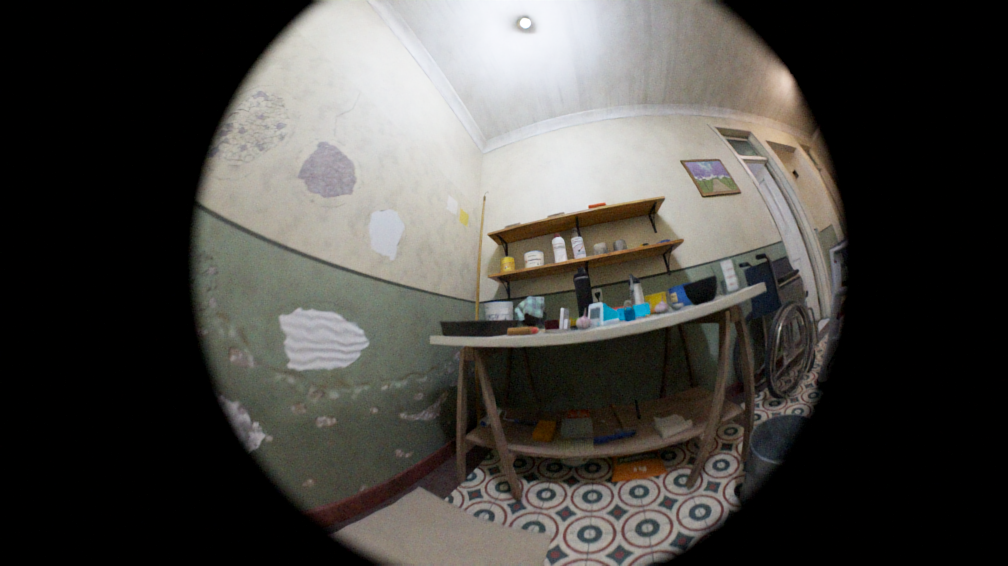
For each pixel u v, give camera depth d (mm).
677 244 834
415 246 870
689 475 189
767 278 428
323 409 251
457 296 1151
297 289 298
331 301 413
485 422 705
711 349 680
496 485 445
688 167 1035
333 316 408
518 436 614
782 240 494
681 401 534
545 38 795
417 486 353
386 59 530
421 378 709
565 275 1201
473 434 625
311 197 353
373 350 528
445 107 1243
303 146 279
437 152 1124
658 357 824
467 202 1481
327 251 420
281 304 235
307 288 333
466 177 1517
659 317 429
